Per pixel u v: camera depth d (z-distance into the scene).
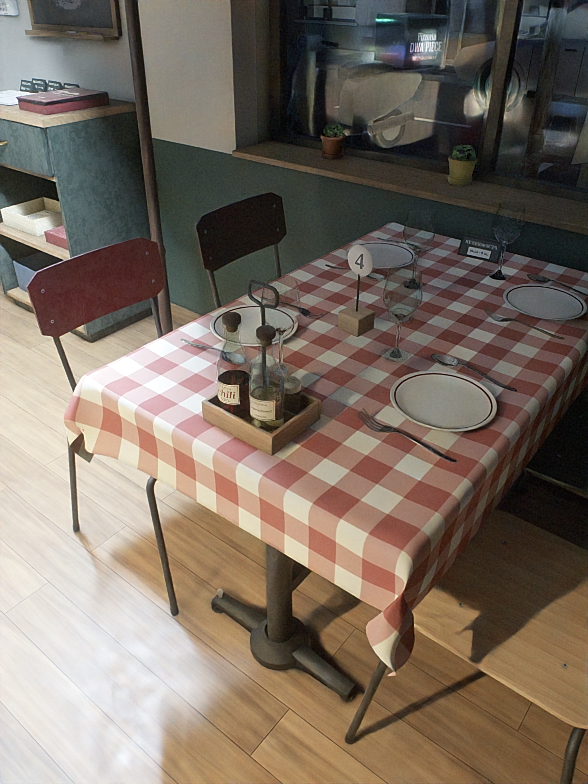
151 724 1.419
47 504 2.005
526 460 1.304
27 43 2.853
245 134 2.362
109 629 1.626
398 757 1.363
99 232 2.658
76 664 1.541
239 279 2.652
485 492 1.099
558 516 1.979
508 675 1.051
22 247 3.127
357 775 1.331
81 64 2.684
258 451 1.062
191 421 1.128
